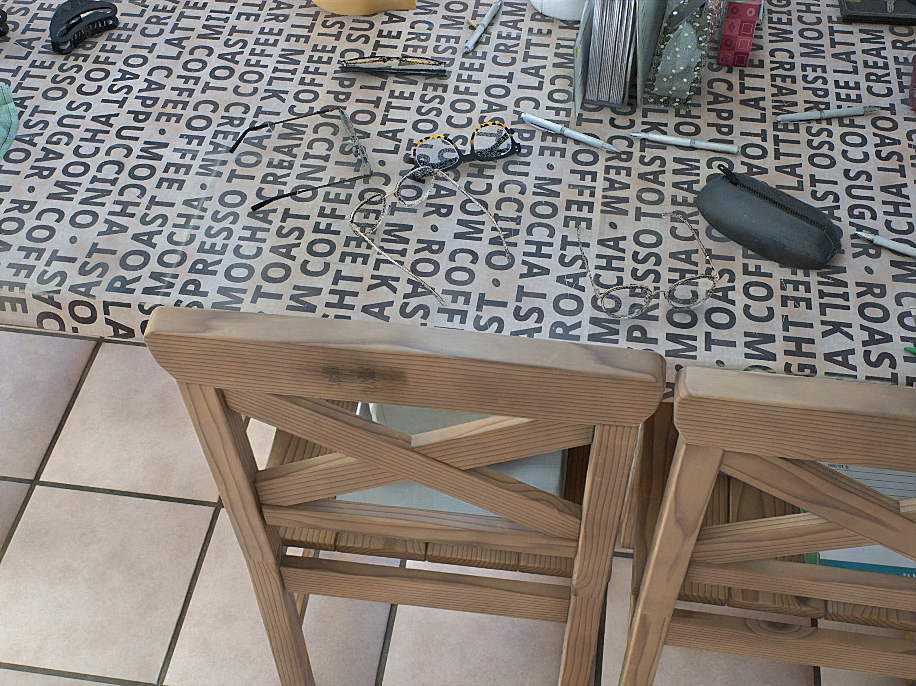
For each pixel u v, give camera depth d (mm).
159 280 1290
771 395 992
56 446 2099
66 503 2019
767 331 1234
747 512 1469
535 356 1021
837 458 1039
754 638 1393
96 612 1881
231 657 1828
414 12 1631
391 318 1249
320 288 1281
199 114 1485
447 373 1039
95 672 1814
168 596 1899
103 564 1939
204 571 1929
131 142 1450
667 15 1620
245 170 1413
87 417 2142
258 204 1356
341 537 1450
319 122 1472
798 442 1028
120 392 2180
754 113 1476
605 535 1251
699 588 1399
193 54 1570
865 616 1374
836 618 1385
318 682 1800
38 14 1636
